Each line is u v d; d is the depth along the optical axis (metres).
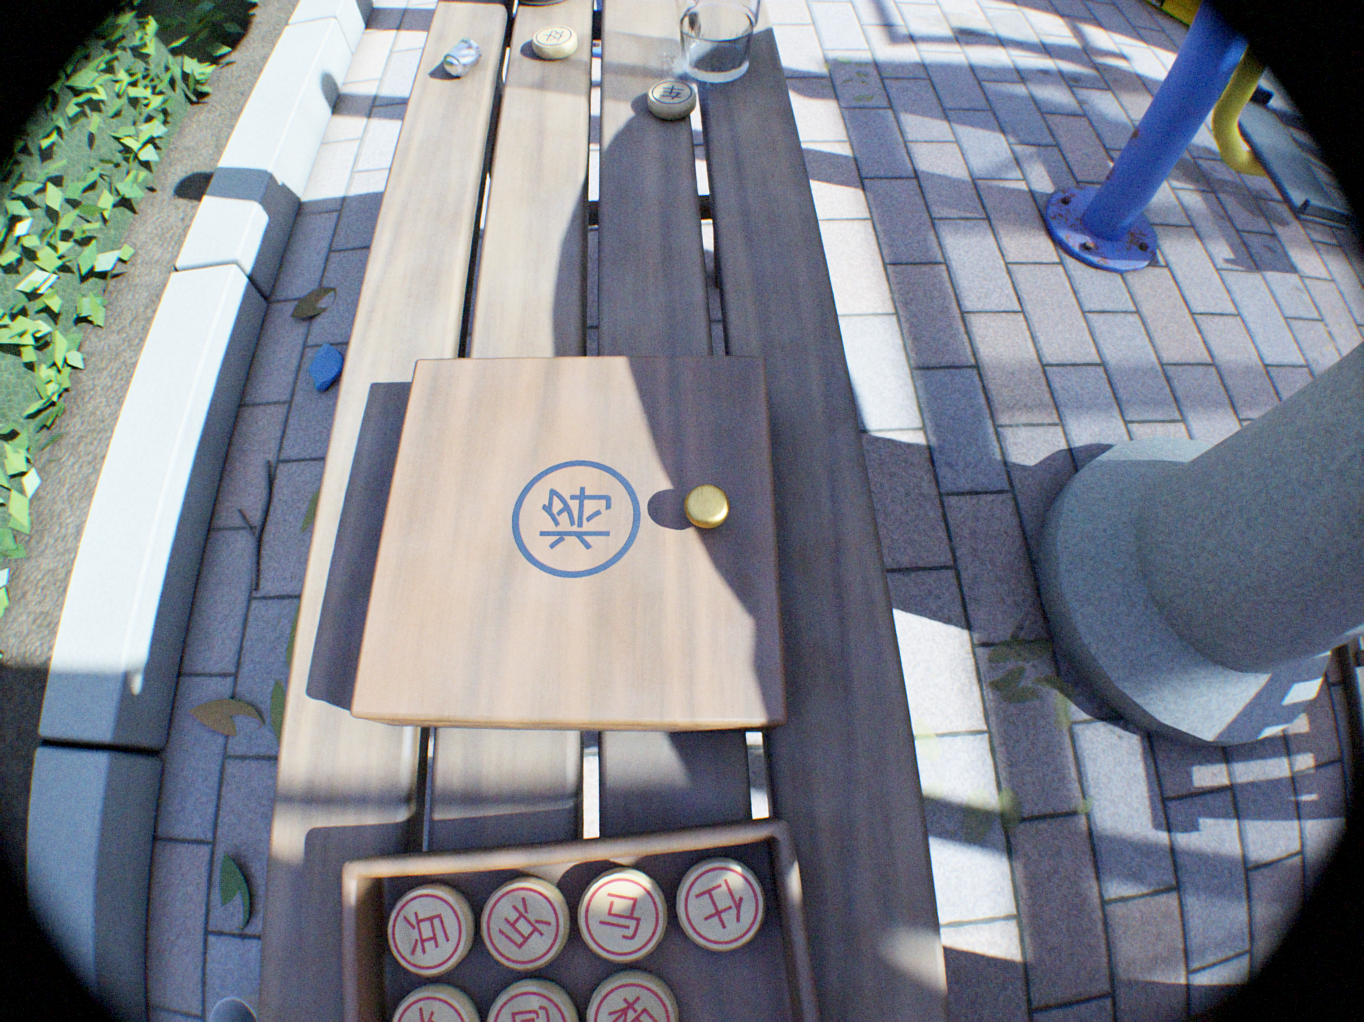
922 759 0.711
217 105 1.103
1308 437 0.475
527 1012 0.259
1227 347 0.925
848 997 0.273
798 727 0.322
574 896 0.289
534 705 0.288
